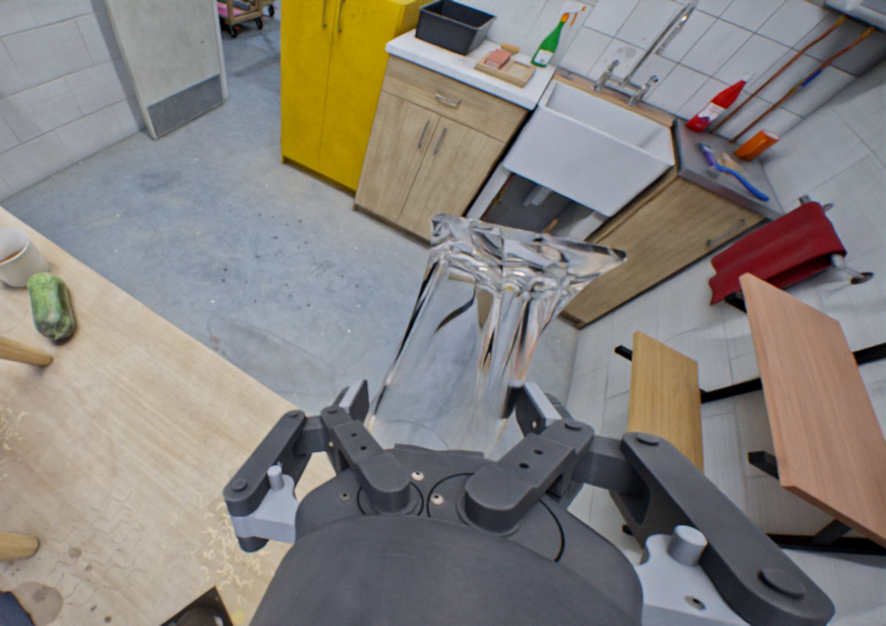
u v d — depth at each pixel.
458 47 1.272
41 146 1.783
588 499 1.125
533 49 1.403
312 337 1.557
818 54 0.984
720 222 1.110
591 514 1.079
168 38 1.900
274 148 2.323
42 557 0.365
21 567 0.357
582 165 1.240
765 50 1.045
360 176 1.824
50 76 1.639
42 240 0.598
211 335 1.494
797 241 0.830
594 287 1.559
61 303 0.495
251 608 0.368
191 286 1.618
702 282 1.180
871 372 0.616
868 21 0.793
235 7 3.304
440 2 1.374
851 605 0.484
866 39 0.906
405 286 1.799
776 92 1.099
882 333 0.629
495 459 1.365
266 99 2.685
